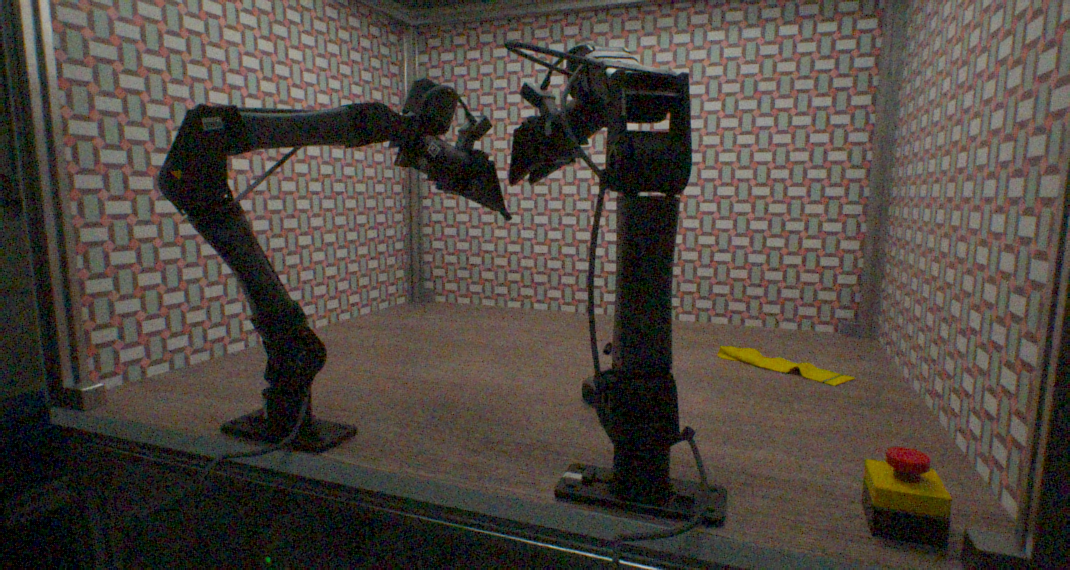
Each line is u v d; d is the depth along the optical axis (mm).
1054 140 599
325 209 1510
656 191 632
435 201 1847
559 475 727
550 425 884
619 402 660
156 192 1091
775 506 659
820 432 868
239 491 2203
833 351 1323
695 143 1562
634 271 638
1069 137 487
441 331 1478
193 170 703
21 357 1668
